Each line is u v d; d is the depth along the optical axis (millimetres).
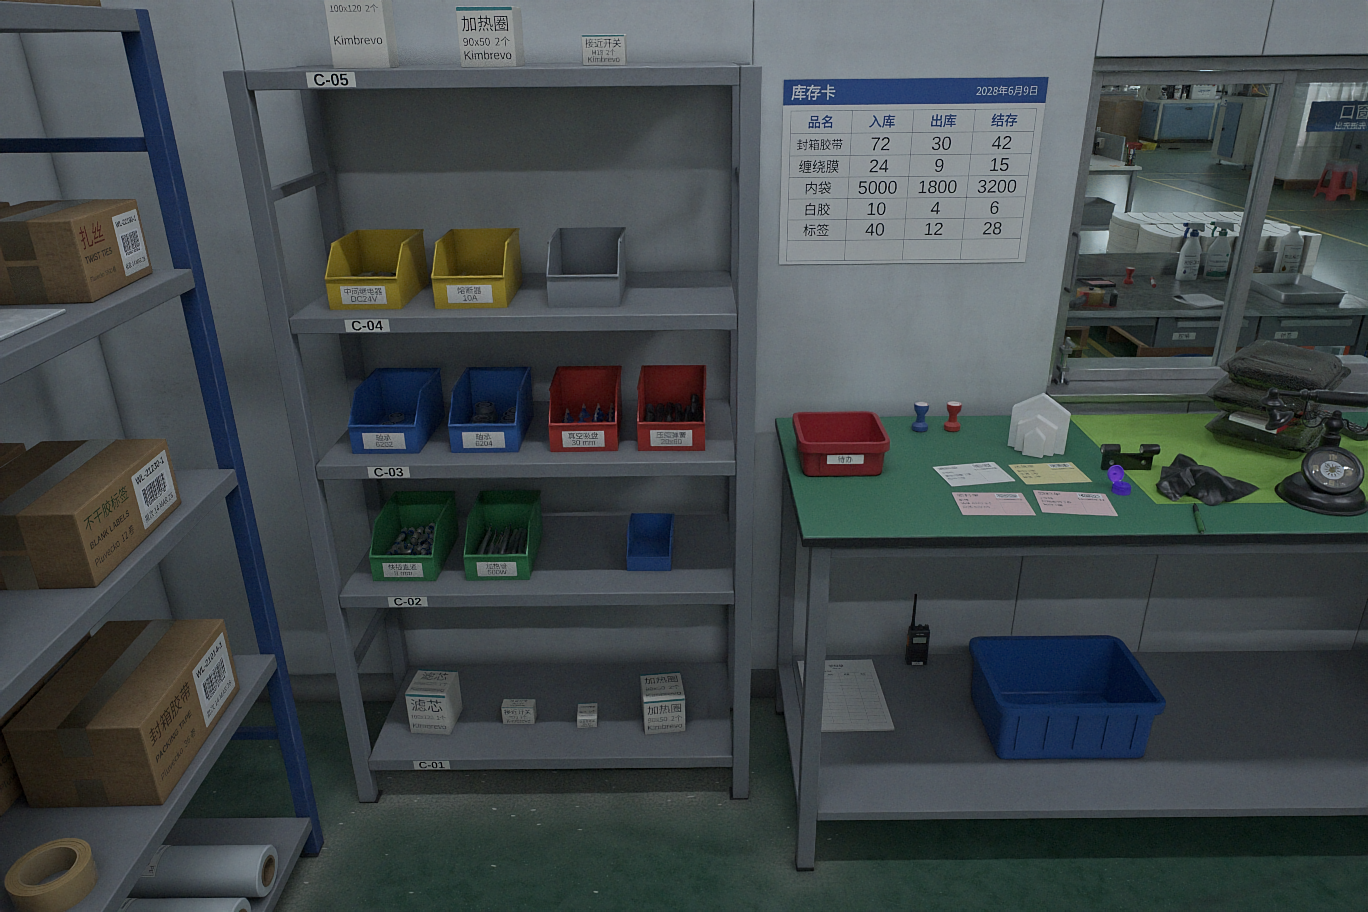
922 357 2445
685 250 2335
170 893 2014
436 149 2240
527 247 2331
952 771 2306
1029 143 2238
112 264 1587
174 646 1821
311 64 2167
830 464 2125
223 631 1907
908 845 2330
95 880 1518
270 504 2603
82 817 1650
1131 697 2410
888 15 2131
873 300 2386
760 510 2615
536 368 2453
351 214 2298
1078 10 2129
